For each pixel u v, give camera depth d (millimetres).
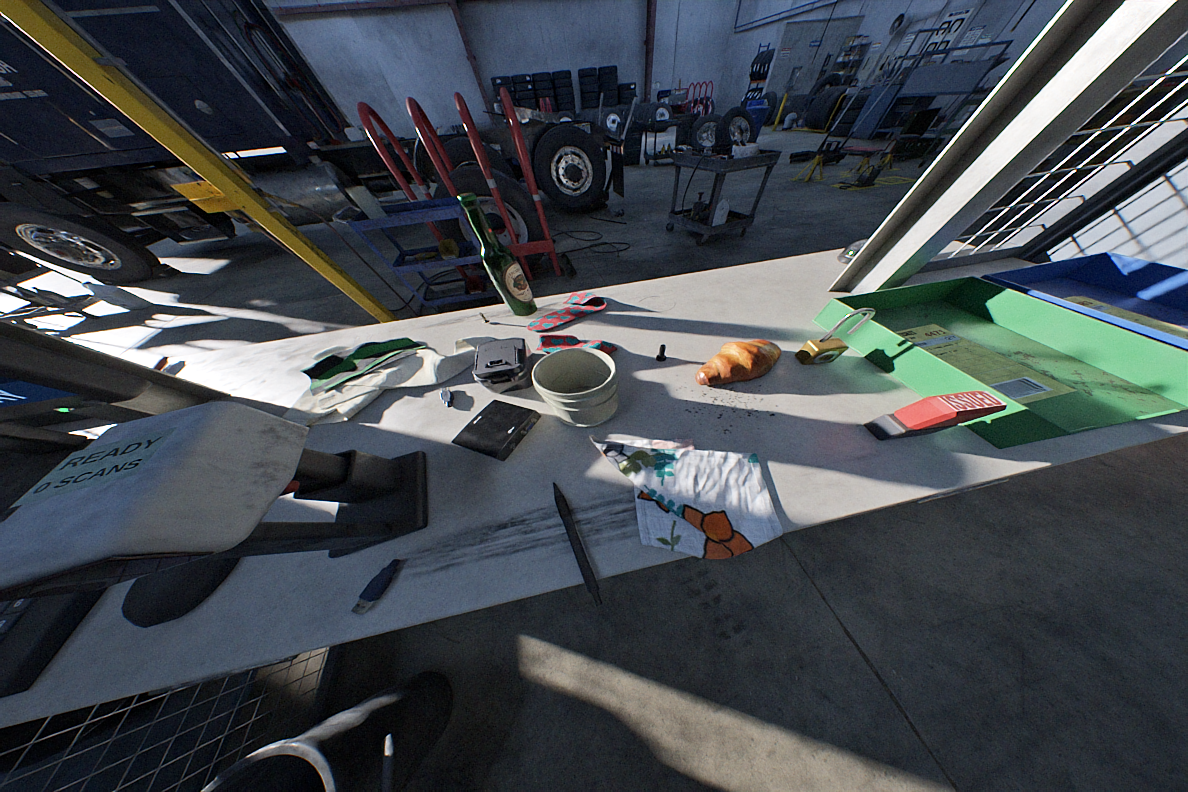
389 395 402
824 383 358
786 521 250
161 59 2207
